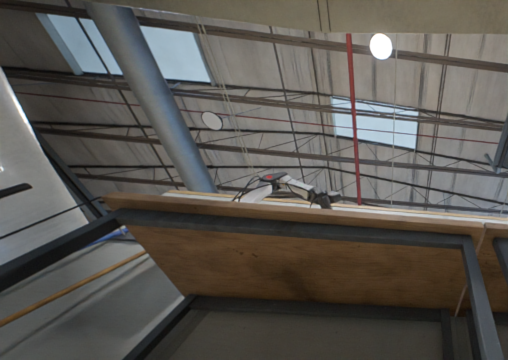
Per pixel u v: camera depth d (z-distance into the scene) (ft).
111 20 10.405
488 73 15.486
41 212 5.050
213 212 2.346
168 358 2.667
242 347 2.846
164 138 13.341
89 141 17.231
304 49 17.289
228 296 3.169
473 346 2.937
